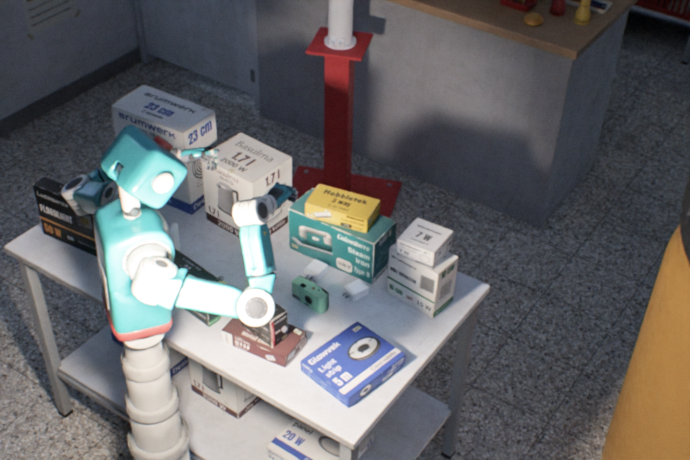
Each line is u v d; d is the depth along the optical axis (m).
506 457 3.115
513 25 3.643
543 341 3.540
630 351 3.512
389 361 2.353
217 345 2.431
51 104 4.690
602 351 3.508
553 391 3.347
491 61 3.762
